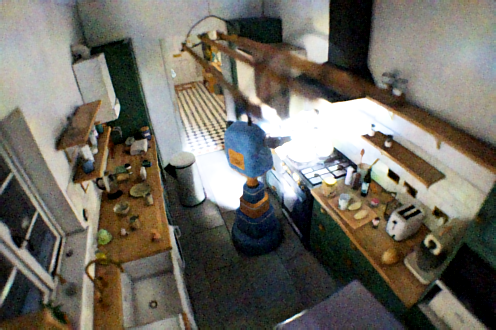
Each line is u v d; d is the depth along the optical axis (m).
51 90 1.701
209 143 4.977
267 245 2.832
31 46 1.454
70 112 2.054
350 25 1.797
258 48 1.143
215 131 5.362
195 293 2.536
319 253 2.613
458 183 1.502
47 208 1.591
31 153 1.371
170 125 3.999
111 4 2.790
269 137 2.152
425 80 1.560
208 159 4.530
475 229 0.933
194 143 5.020
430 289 1.288
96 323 1.398
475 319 1.010
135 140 3.344
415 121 1.520
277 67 1.018
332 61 2.114
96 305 1.502
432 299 1.335
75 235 1.767
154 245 1.923
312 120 3.171
